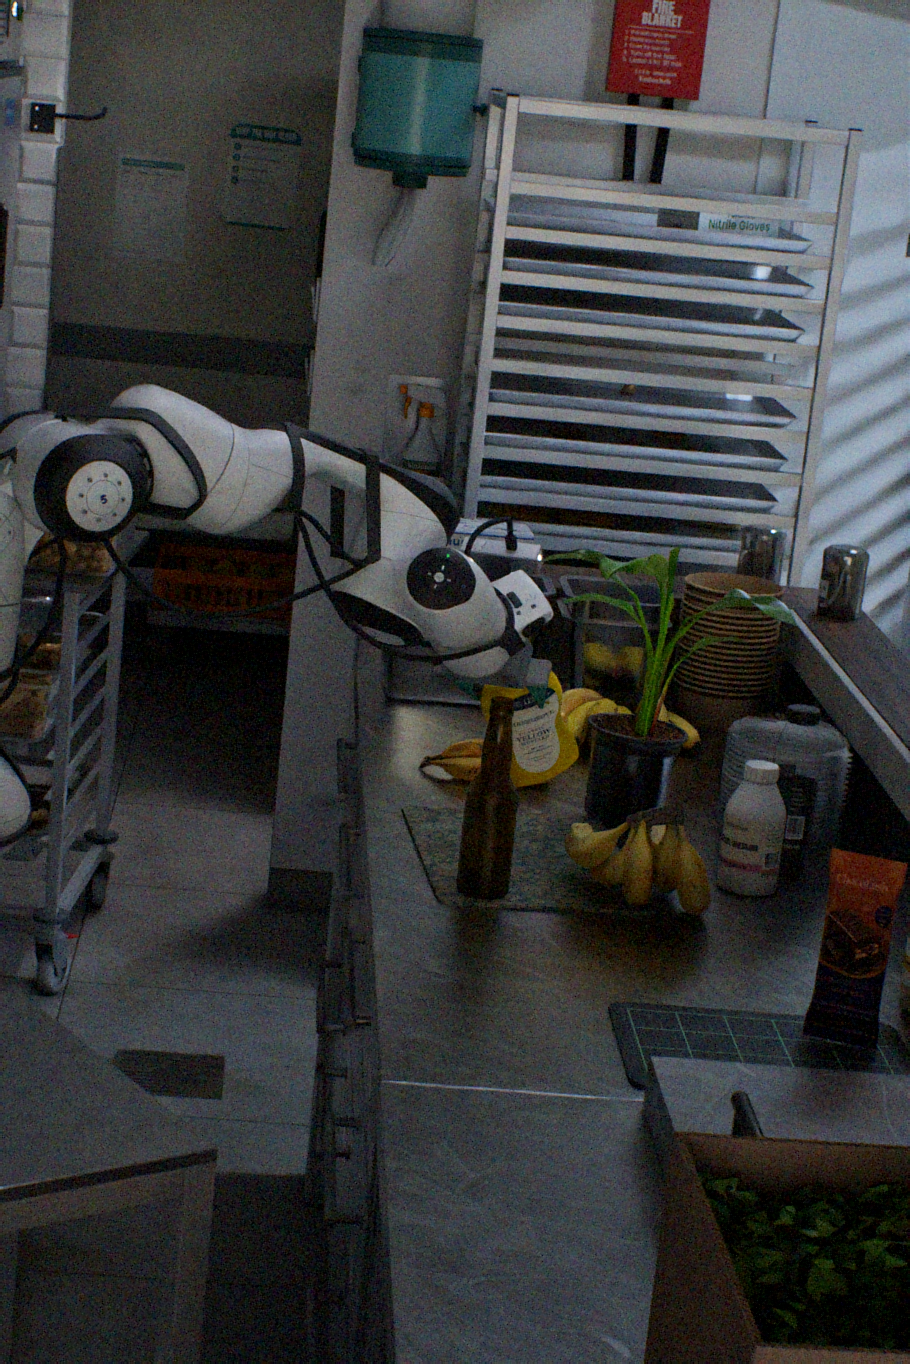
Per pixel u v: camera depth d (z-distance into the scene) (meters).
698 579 3.843
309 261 7.654
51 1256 3.900
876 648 3.682
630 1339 1.950
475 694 2.962
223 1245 3.991
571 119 5.165
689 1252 1.668
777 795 3.020
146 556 7.830
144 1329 3.712
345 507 5.340
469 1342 1.920
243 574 7.805
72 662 4.746
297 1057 4.750
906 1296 1.661
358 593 2.697
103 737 5.315
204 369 7.720
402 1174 2.193
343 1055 3.700
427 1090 2.374
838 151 5.278
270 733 6.907
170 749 6.659
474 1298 1.989
